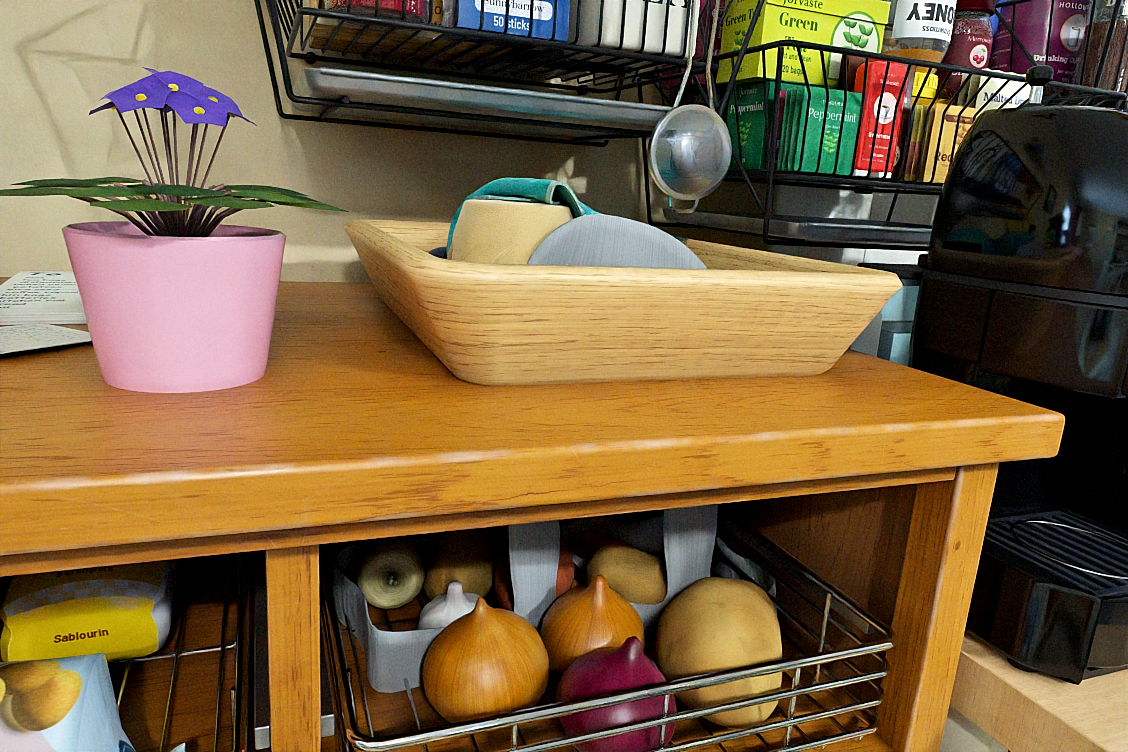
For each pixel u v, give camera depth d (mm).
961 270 519
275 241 365
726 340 427
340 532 312
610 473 324
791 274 416
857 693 531
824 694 531
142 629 496
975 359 512
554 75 741
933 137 677
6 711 338
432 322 386
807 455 361
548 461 312
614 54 563
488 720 364
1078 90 676
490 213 457
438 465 295
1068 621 454
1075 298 458
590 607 498
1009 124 499
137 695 486
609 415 361
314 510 282
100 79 650
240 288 352
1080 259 452
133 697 483
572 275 368
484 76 749
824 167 643
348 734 352
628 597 570
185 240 329
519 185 482
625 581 573
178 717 469
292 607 340
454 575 570
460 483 300
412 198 765
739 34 680
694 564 566
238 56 682
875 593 513
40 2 623
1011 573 475
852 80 665
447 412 349
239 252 345
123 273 329
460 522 330
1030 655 469
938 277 538
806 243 653
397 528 320
